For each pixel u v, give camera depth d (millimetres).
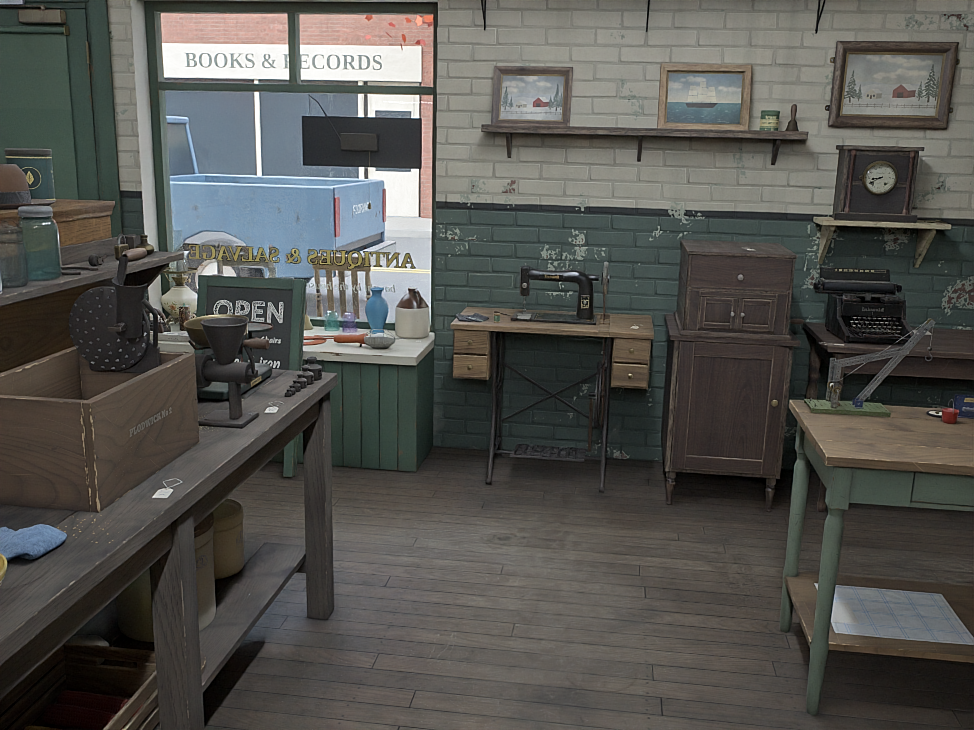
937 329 4206
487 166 4379
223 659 2363
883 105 4071
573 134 4293
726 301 3757
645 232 4351
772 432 3865
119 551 1647
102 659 2305
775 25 4069
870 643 2551
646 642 2913
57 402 1745
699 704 2595
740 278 3718
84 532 1699
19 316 2408
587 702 2591
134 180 4636
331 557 3001
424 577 3310
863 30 4026
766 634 2979
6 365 2367
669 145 4243
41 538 1602
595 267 4418
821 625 2492
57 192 4689
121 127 4582
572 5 4164
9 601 1443
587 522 3829
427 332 4621
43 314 2509
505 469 4427
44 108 4601
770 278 3725
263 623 2969
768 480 3950
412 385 4255
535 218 4405
